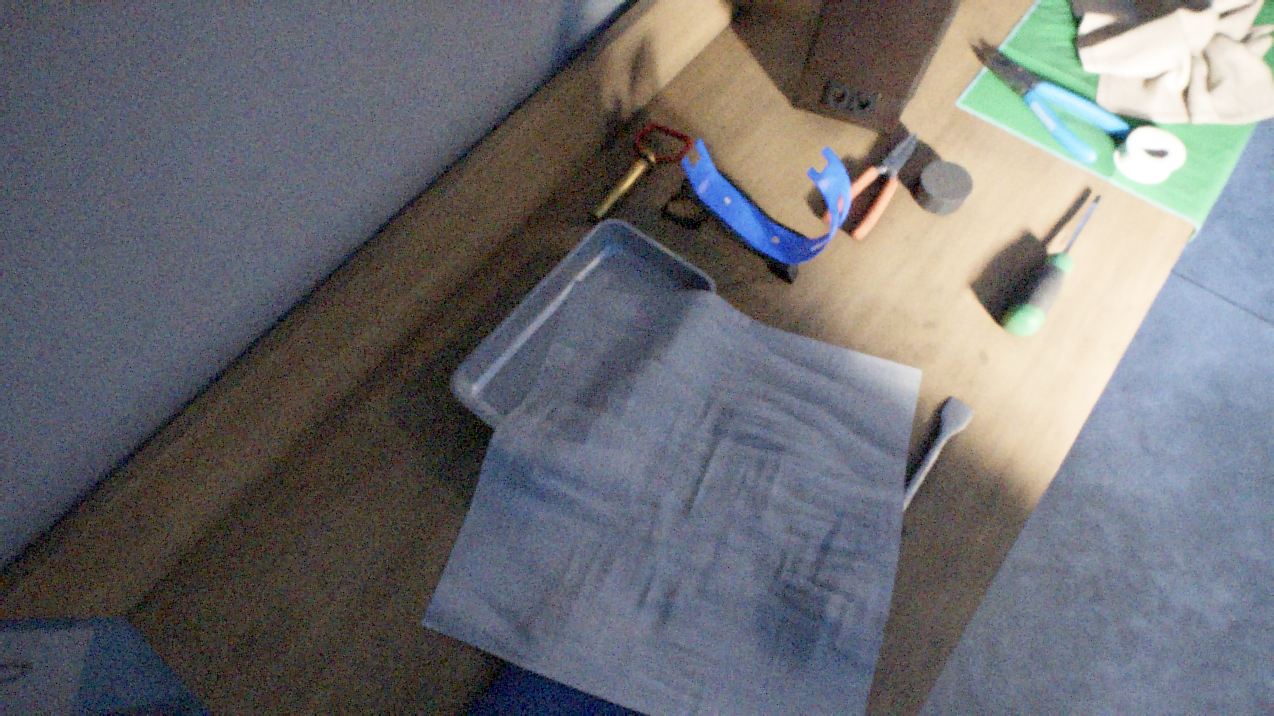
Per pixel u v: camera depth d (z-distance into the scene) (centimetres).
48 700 47.9
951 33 64.5
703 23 61.2
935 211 55.9
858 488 46.8
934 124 60.1
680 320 48.3
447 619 44.5
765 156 59.1
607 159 59.4
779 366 51.0
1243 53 58.8
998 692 123.4
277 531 47.1
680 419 49.0
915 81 50.6
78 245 30.3
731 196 53.0
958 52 63.5
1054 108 60.4
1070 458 140.3
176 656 44.1
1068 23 64.6
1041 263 53.0
